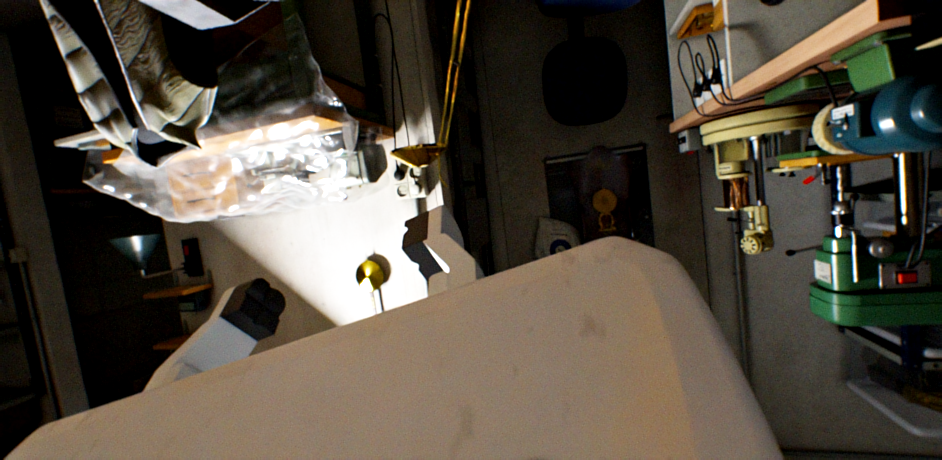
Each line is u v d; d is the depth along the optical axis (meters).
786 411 1.875
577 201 2.025
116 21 0.728
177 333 2.996
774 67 0.796
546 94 1.689
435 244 0.113
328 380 0.081
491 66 2.066
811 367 1.826
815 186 1.744
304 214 1.493
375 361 0.079
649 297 0.061
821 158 0.835
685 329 0.055
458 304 0.080
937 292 0.816
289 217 1.513
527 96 2.034
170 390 0.103
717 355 0.051
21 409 1.986
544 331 0.068
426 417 0.066
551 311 0.070
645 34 1.857
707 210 1.869
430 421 0.065
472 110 1.746
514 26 2.013
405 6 1.296
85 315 2.455
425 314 0.082
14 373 2.099
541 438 0.056
